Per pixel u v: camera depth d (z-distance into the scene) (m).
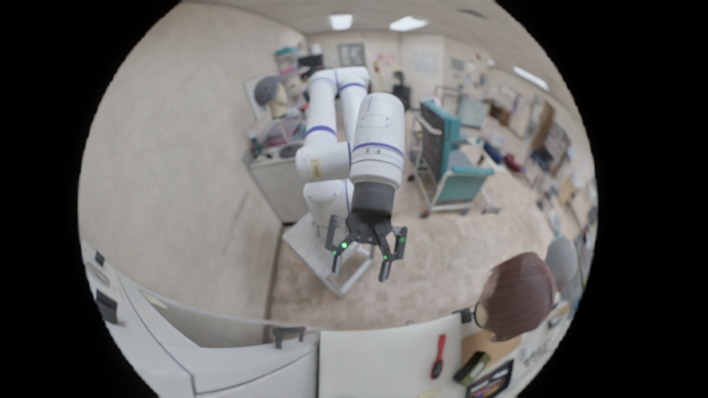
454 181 1.212
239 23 0.537
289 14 0.949
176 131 0.461
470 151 2.398
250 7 0.468
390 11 0.986
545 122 1.233
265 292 1.242
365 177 0.255
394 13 1.042
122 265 0.166
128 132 0.178
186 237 0.565
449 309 1.037
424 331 0.413
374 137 0.250
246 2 0.353
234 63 0.737
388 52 2.817
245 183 1.127
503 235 1.311
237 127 0.974
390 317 1.119
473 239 1.395
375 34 2.417
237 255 0.970
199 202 0.674
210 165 0.752
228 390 0.072
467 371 0.215
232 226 0.955
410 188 1.966
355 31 2.395
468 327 0.366
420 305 1.131
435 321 0.426
